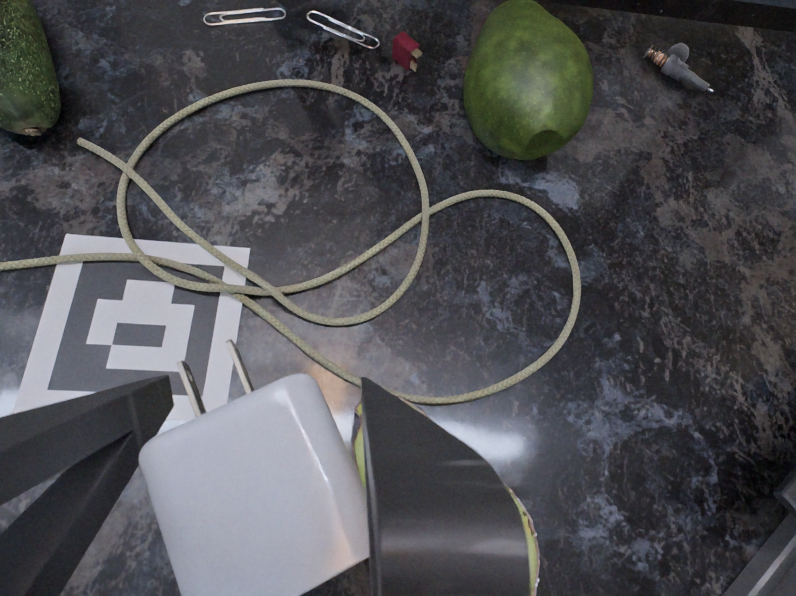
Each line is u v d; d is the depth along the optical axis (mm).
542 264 291
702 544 247
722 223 315
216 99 301
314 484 119
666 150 331
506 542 68
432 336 268
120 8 320
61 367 241
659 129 336
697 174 327
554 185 311
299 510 117
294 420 124
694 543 246
